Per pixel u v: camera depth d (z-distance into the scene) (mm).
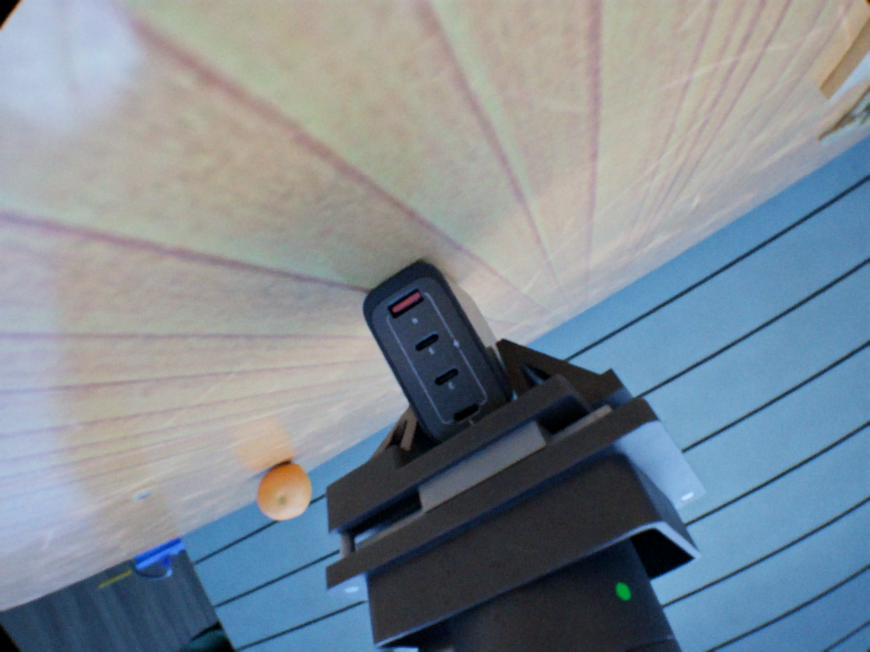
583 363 1179
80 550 371
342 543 139
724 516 1067
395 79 72
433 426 149
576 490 105
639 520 94
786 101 215
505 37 76
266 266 106
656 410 1124
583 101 112
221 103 59
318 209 96
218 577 1493
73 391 108
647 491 101
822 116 313
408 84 75
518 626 99
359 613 1337
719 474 1075
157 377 130
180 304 100
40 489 161
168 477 275
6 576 298
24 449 121
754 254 1069
